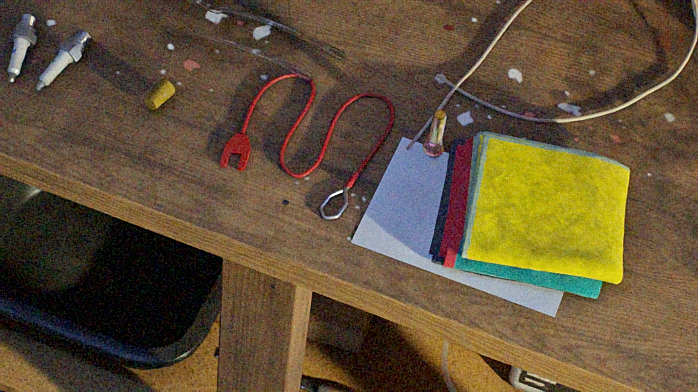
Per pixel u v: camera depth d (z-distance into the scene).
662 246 1.269
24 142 1.278
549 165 1.278
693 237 1.278
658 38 1.420
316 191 1.273
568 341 1.202
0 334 1.828
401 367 1.850
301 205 1.262
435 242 1.241
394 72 1.365
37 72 1.327
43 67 1.331
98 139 1.287
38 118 1.295
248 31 1.380
